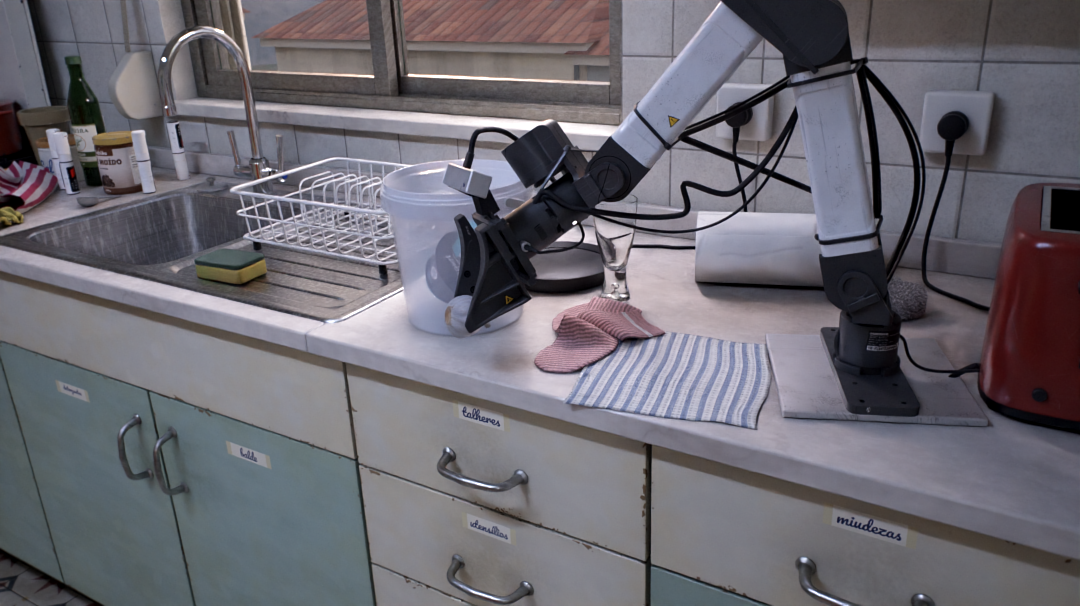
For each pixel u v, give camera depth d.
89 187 2.004
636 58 1.432
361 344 1.109
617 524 0.996
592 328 1.068
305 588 1.391
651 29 1.402
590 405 0.930
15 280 1.565
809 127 0.868
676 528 0.952
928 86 1.217
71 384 1.583
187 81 2.107
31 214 1.792
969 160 1.220
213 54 2.070
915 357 0.991
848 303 0.901
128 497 1.609
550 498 1.039
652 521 0.967
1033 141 1.172
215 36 1.685
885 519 0.816
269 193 1.844
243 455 1.360
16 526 1.929
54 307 1.523
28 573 2.110
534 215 0.971
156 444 1.425
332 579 1.342
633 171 0.933
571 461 1.002
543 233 0.973
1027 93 1.158
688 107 0.900
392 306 1.229
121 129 2.246
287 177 1.816
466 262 1.007
